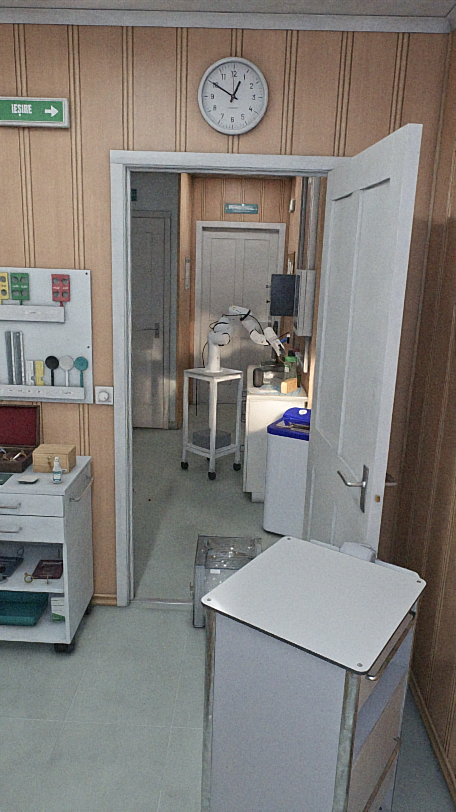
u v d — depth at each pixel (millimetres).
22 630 2505
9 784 1897
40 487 2282
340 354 2141
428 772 1994
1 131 2383
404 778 1968
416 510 2441
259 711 1397
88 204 2441
